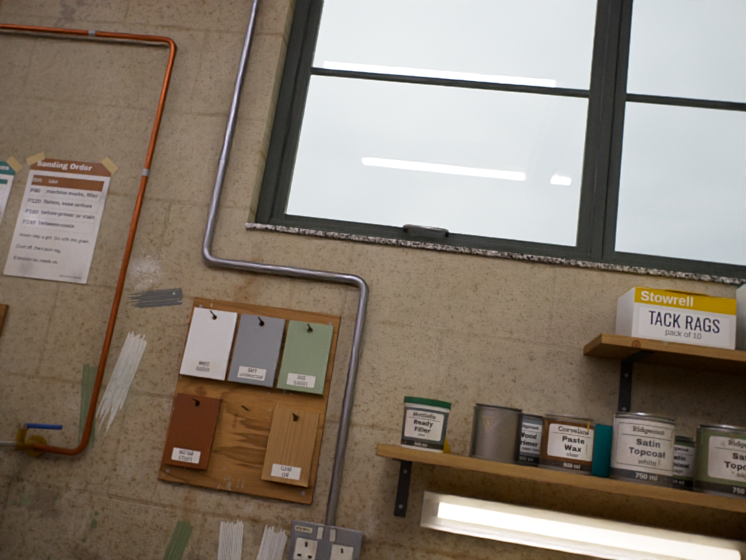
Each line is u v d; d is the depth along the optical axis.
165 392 1.623
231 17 1.834
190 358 1.604
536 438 1.400
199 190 1.731
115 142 1.785
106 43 1.855
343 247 1.659
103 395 1.637
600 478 1.223
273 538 1.524
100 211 1.743
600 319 1.559
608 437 1.387
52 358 1.671
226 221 1.705
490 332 1.578
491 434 1.283
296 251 1.669
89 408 1.605
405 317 1.606
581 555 1.454
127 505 1.573
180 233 1.710
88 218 1.741
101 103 1.815
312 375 1.567
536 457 1.394
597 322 1.559
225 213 1.710
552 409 1.526
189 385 1.608
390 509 1.513
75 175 1.773
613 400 1.517
